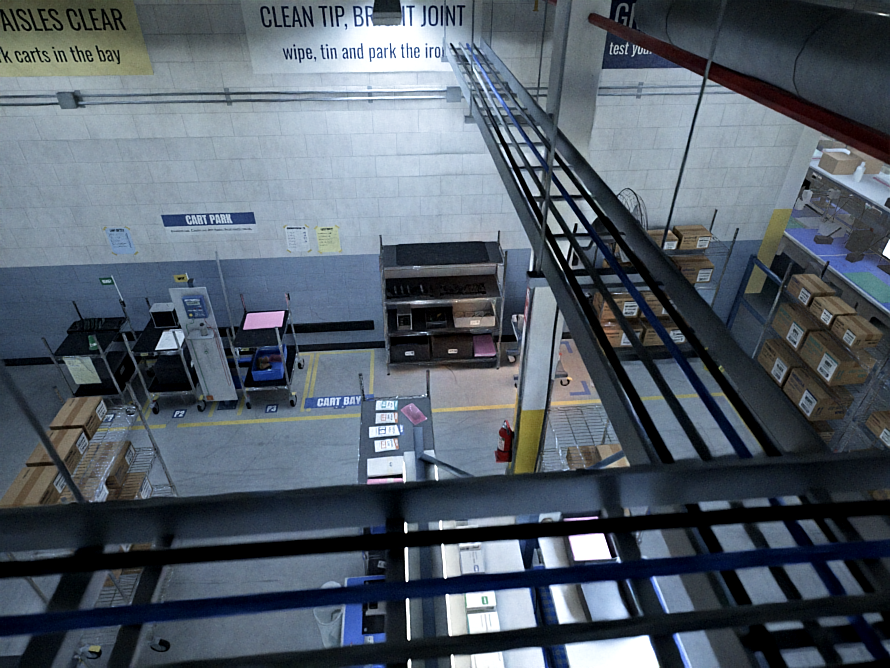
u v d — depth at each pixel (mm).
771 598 4036
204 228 5390
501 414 5550
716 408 1064
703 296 6393
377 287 5949
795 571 4206
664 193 5603
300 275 5785
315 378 5979
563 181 2941
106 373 5370
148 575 685
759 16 2931
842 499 897
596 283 1459
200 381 5412
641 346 1230
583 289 1461
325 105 4841
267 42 4512
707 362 1191
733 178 5573
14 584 4094
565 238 1709
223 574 4165
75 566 673
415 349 5908
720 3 3295
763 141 5376
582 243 5854
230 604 637
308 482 4859
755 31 2914
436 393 5795
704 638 3806
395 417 3562
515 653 2250
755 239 6010
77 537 717
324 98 4780
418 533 708
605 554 2621
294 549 691
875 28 2287
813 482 787
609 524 718
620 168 5409
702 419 5506
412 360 5979
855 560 715
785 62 2689
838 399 4599
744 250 6079
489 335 6293
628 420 995
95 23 4334
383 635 2967
